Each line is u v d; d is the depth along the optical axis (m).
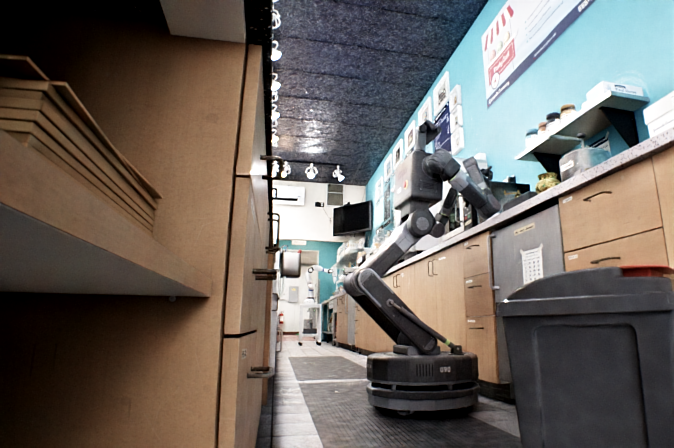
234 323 0.479
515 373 1.035
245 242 0.504
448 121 4.554
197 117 0.503
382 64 4.784
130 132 0.480
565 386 0.966
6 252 0.175
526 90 3.127
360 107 5.742
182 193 0.479
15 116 0.195
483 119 3.802
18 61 0.193
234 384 0.464
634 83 2.121
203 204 0.482
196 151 0.494
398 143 6.500
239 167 0.522
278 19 3.754
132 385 0.422
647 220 1.258
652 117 1.300
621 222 1.360
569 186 1.591
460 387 1.885
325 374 3.416
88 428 0.403
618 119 2.094
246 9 0.506
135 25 0.510
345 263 9.940
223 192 0.491
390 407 1.812
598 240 1.459
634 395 0.869
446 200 2.620
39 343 0.409
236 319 0.481
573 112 2.377
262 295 1.173
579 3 2.552
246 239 0.513
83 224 0.150
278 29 4.165
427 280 3.136
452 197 2.612
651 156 1.257
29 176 0.114
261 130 0.695
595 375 0.926
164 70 0.506
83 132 0.252
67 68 0.477
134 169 0.339
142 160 0.476
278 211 8.439
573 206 1.599
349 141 6.814
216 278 0.467
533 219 1.865
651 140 1.227
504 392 2.143
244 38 0.532
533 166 2.997
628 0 2.170
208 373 0.443
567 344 0.976
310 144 6.917
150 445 0.413
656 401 0.827
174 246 0.464
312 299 8.430
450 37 4.328
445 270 2.810
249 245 0.570
